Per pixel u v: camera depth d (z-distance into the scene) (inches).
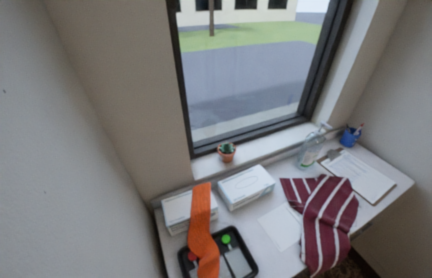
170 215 23.41
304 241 23.26
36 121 7.30
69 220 7.59
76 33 12.52
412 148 31.10
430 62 25.60
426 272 32.90
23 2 8.18
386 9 24.88
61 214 7.17
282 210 27.61
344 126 42.88
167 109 19.76
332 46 30.09
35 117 7.29
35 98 7.63
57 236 6.47
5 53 6.23
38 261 5.16
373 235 42.74
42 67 8.88
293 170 34.03
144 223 22.77
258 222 26.23
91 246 8.67
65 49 12.78
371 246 43.93
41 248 5.48
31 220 5.46
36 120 7.31
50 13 11.19
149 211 29.47
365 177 31.96
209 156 32.48
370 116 36.68
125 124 18.65
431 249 31.41
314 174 33.16
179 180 28.01
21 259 4.58
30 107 7.11
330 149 37.08
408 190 33.33
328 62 32.12
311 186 30.94
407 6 25.95
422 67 26.70
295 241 23.93
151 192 26.88
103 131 17.31
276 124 38.41
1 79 5.76
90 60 13.96
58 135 8.84
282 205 28.29
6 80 6.01
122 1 12.61
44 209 6.26
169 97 19.01
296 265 21.66
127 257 13.01
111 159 17.23
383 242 40.64
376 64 32.71
